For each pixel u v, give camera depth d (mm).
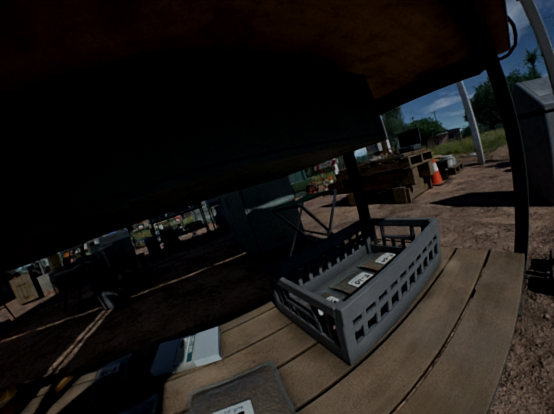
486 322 239
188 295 1348
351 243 698
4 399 197
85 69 139
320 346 379
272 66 227
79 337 905
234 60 247
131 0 97
